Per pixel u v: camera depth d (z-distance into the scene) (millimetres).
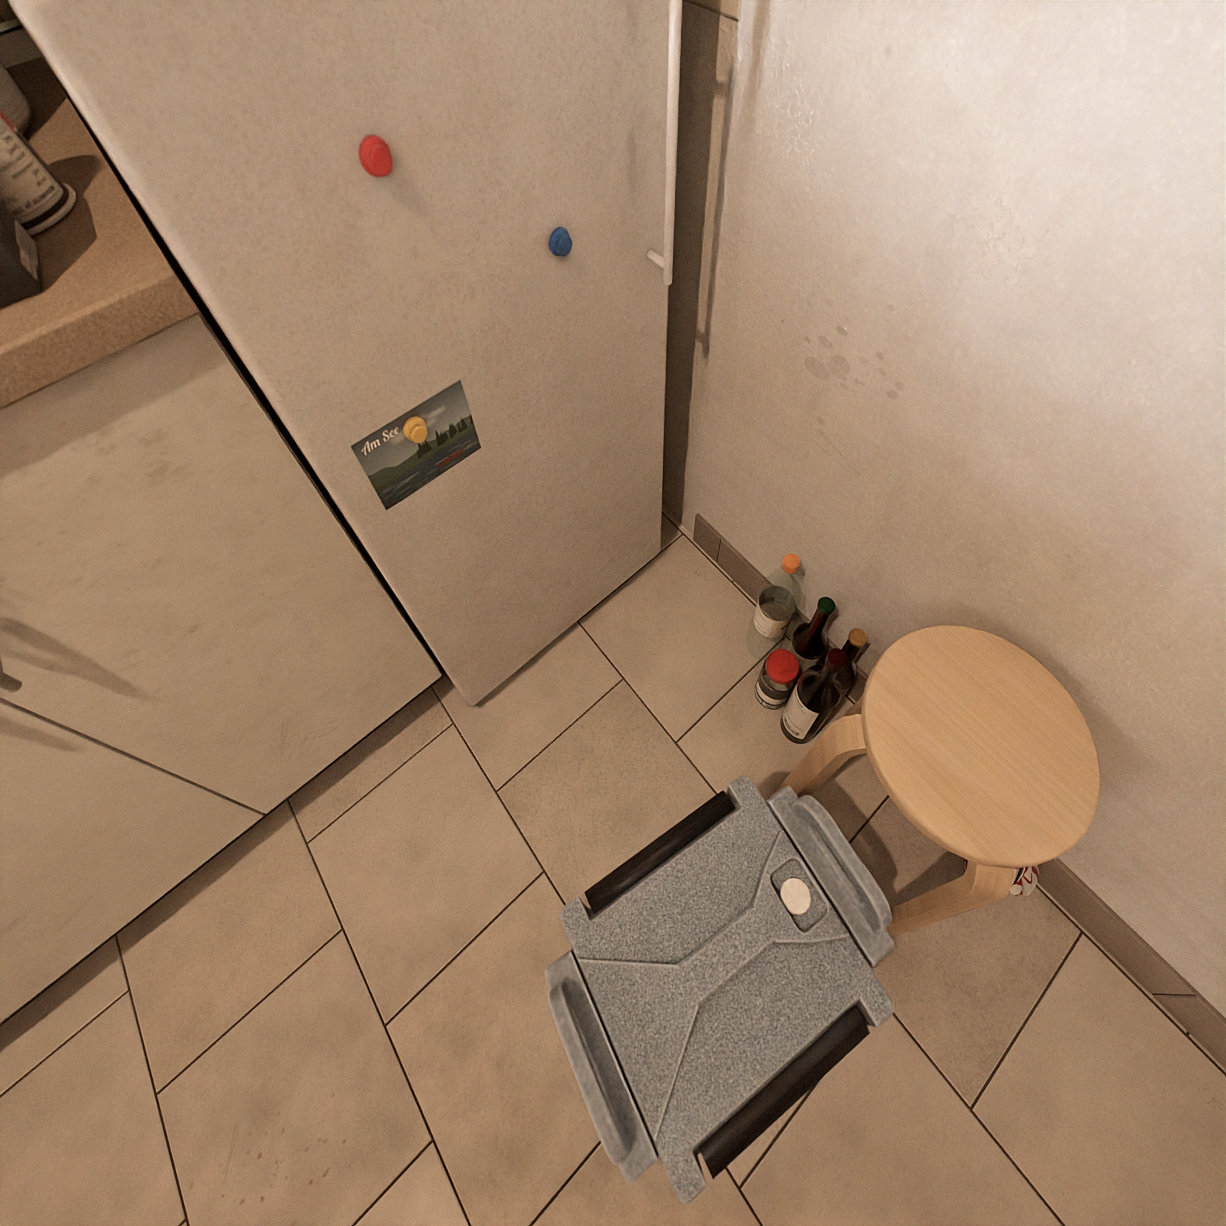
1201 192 451
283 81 432
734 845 709
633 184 696
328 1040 976
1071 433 617
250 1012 1002
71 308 462
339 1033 980
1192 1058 910
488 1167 888
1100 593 681
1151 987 942
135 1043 987
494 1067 947
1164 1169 851
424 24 468
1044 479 665
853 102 622
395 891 1082
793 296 818
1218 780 683
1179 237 474
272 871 1110
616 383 894
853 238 701
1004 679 755
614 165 663
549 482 929
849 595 1064
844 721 781
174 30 381
